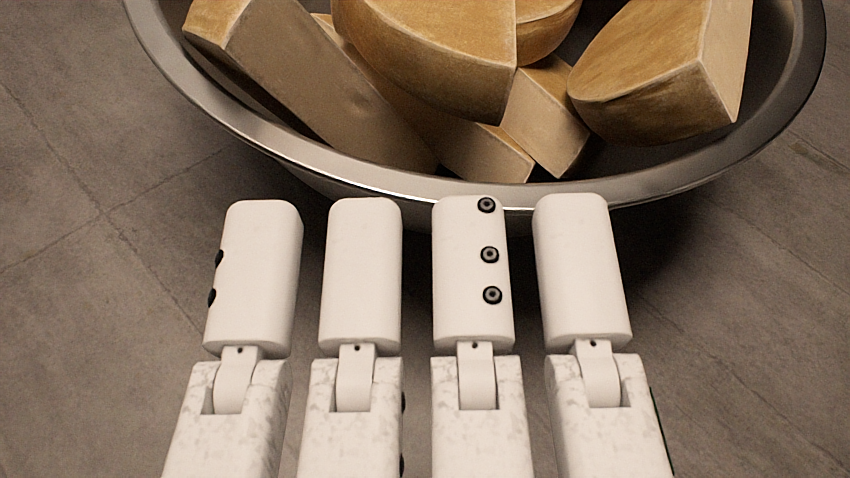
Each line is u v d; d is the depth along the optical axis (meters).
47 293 0.267
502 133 0.274
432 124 0.278
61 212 0.291
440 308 0.097
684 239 0.311
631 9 0.264
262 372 0.093
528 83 0.266
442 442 0.084
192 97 0.184
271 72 0.180
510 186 0.175
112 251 0.281
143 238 0.286
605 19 0.351
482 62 0.186
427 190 0.171
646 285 0.294
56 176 0.302
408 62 0.197
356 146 0.229
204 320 0.265
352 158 0.176
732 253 0.309
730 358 0.275
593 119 0.223
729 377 0.270
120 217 0.292
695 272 0.300
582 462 0.081
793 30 0.233
